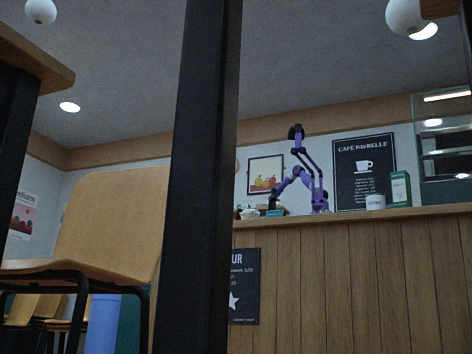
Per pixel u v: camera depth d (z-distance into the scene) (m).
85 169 6.287
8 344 5.335
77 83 4.905
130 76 4.731
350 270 2.101
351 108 4.955
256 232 2.345
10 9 3.860
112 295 4.724
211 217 0.298
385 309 1.974
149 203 1.391
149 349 2.368
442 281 1.920
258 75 4.606
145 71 4.632
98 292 1.156
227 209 0.319
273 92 4.892
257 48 4.199
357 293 2.043
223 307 0.298
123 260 1.306
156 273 2.506
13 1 3.767
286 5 3.665
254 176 5.152
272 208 2.884
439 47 4.066
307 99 4.994
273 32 3.980
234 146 0.344
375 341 1.947
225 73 0.340
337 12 3.713
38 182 6.010
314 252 2.186
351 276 2.078
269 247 2.288
